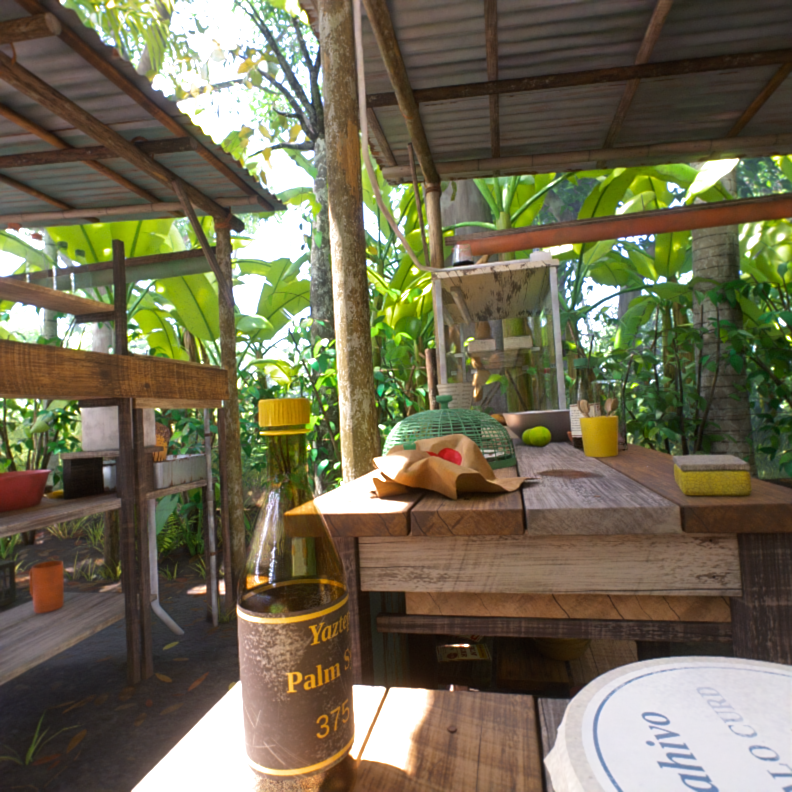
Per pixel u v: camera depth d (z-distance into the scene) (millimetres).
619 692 259
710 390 3600
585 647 1113
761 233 4700
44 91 1638
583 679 1041
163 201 2848
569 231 2734
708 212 2594
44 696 1883
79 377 1722
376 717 386
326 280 4184
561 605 587
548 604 590
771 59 1917
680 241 5418
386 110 2437
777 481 3953
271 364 5592
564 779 214
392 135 2678
